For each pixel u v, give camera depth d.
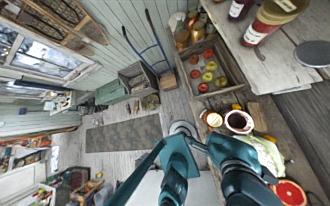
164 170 0.627
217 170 0.455
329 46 0.177
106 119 2.098
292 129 0.395
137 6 0.613
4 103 1.425
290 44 0.206
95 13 0.596
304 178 0.333
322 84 0.264
